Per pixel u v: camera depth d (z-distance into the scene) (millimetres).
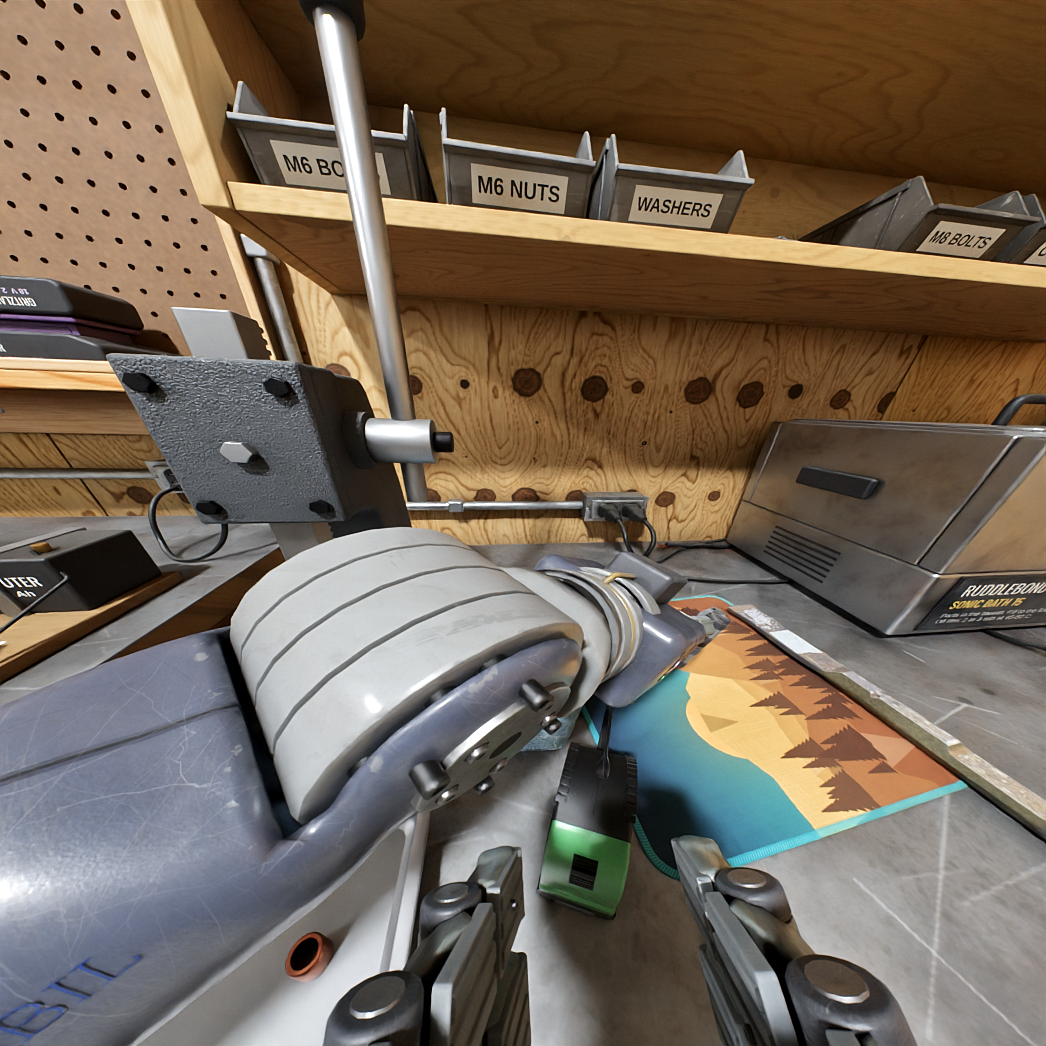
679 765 244
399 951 144
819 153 370
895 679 332
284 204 236
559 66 285
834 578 431
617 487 599
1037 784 240
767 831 207
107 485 497
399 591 67
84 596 265
